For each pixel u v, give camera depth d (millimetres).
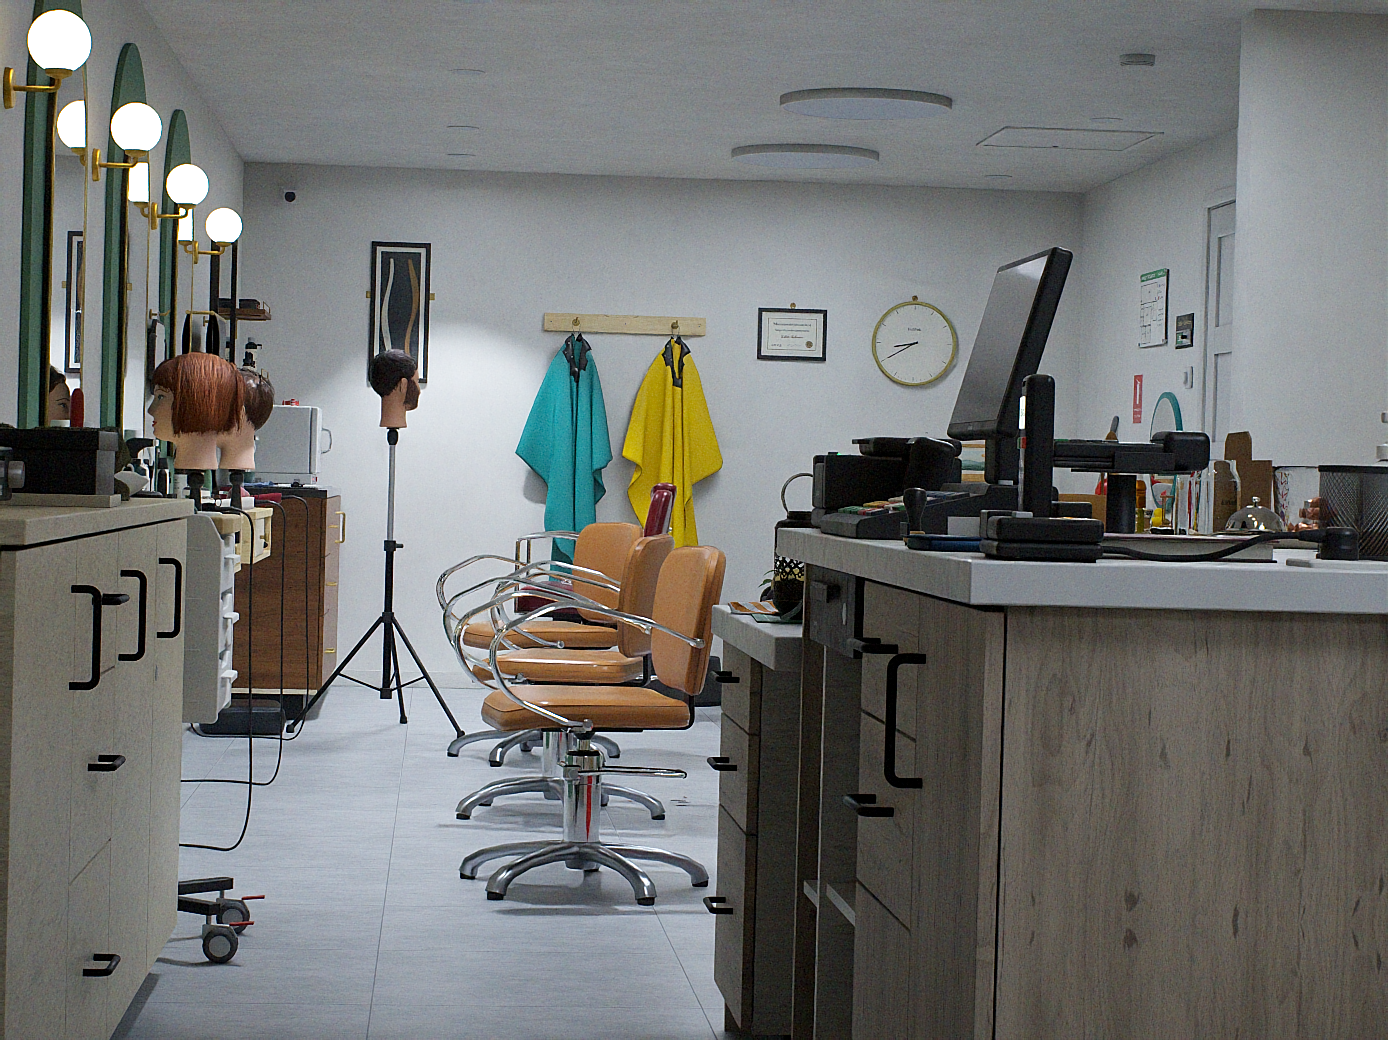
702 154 12031
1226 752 2687
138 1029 4974
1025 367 3481
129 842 4657
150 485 8586
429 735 10618
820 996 3911
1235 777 2688
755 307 13041
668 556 7065
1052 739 2673
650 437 12945
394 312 12888
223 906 5993
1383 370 8075
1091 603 2654
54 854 3733
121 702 4483
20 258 6181
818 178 12862
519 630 9471
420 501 12921
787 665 4162
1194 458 3318
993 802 2671
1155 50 8839
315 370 12872
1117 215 12496
